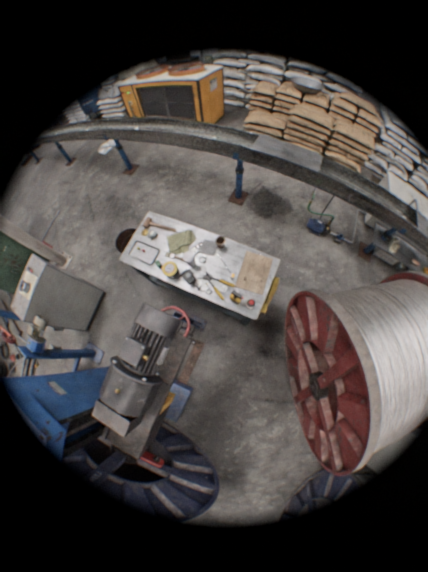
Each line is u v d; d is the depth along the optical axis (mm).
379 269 2566
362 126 2240
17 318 1936
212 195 2872
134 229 2285
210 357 2330
